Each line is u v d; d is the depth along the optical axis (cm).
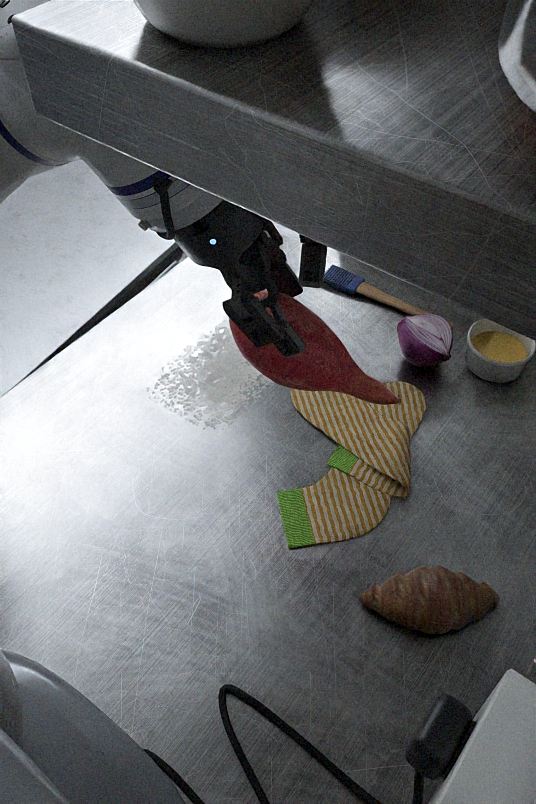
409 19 21.5
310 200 18.5
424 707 65.9
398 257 17.8
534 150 16.6
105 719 62.1
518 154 16.5
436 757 38.6
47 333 122.1
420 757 39.5
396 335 98.4
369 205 17.4
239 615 71.6
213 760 62.8
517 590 73.6
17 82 45.1
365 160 16.6
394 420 87.0
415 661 68.7
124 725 64.6
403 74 19.1
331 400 90.2
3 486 81.5
